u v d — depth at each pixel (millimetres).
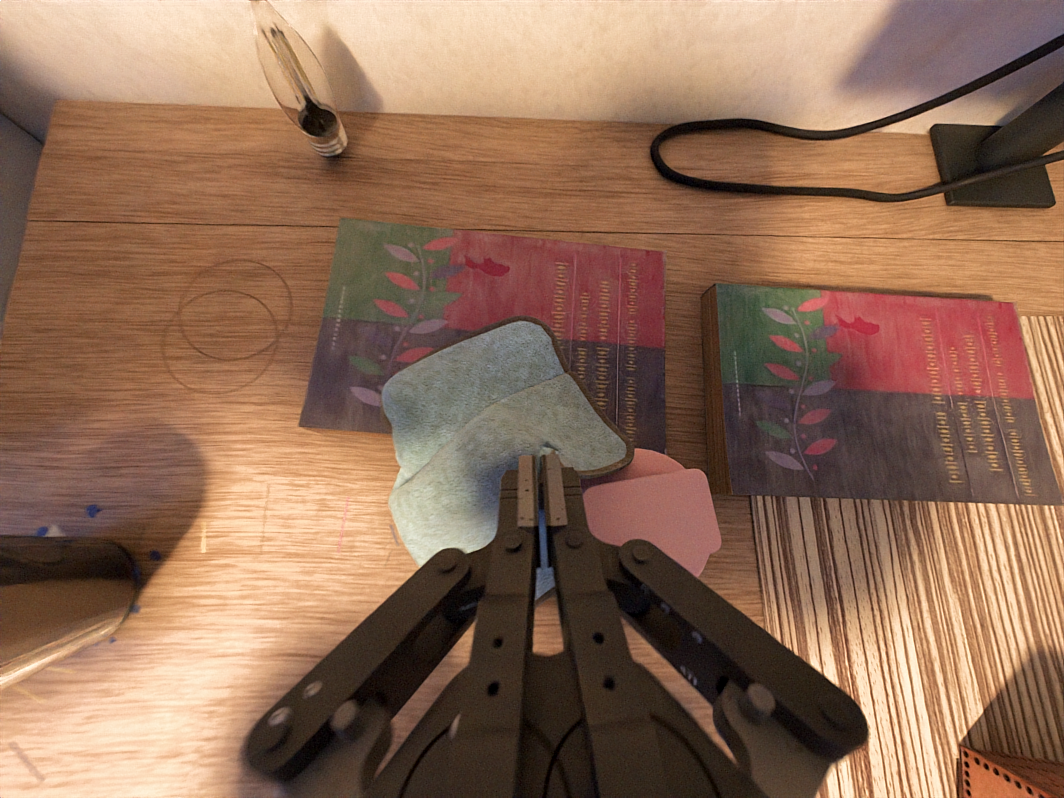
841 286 289
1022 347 263
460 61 262
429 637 111
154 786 208
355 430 221
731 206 295
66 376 243
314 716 80
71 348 246
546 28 245
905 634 246
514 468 162
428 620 98
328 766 79
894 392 250
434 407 212
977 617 251
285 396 249
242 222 268
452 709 81
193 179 271
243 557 231
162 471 236
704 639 90
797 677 82
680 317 276
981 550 259
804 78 279
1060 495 242
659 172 296
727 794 68
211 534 232
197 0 227
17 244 293
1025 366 260
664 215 290
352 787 76
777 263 289
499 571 106
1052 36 256
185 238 263
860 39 255
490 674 80
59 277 253
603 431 213
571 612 90
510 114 300
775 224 295
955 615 250
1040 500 240
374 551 236
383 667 89
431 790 70
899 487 236
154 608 223
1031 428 252
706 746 74
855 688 238
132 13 232
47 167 266
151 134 275
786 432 240
